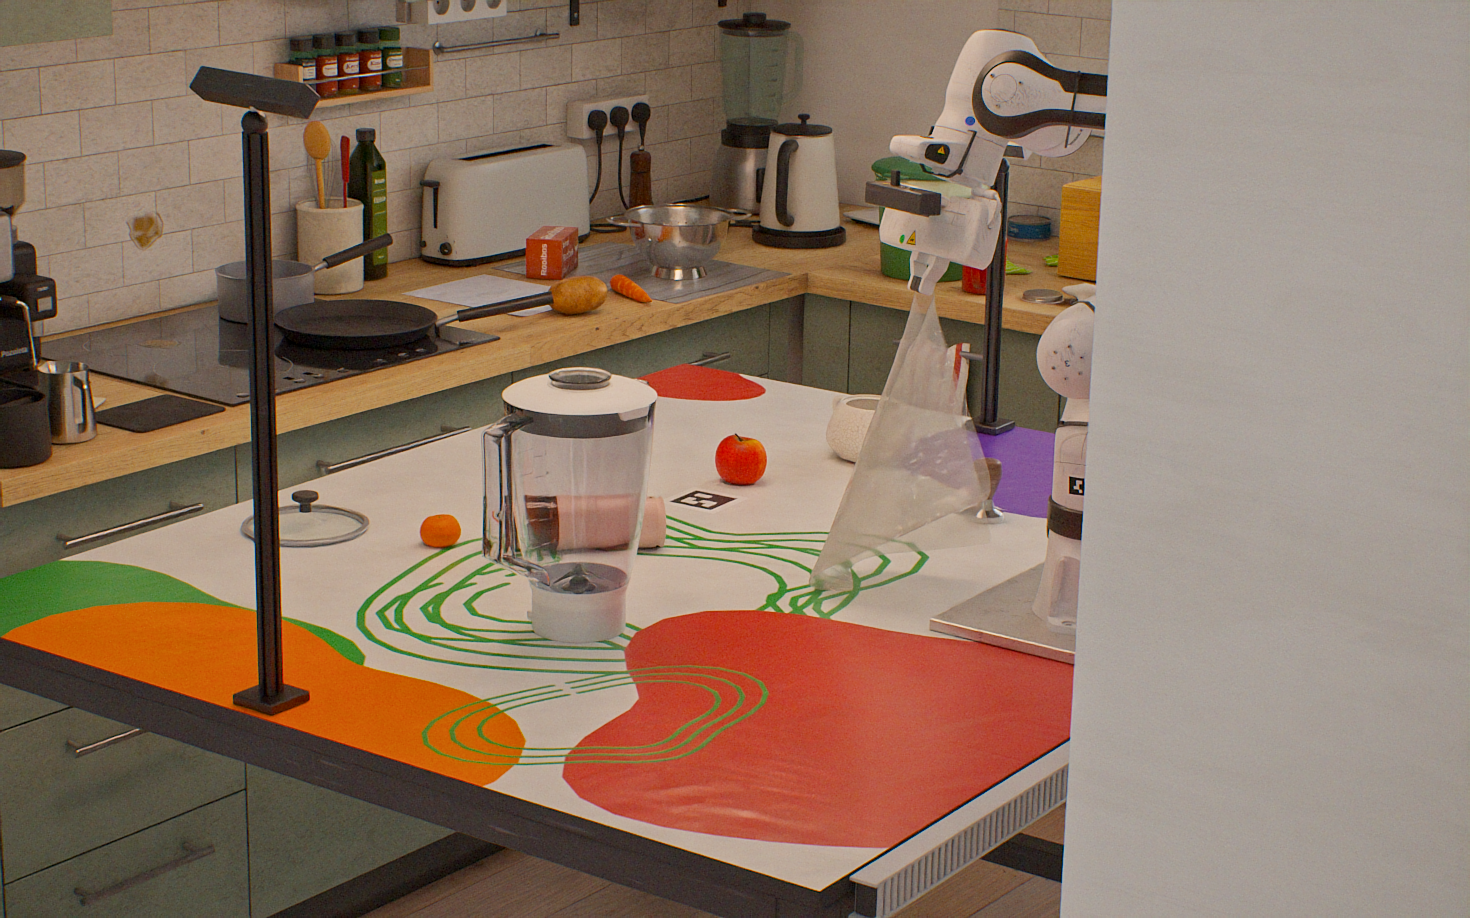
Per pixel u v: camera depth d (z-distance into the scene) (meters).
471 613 3.252
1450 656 1.560
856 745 2.870
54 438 3.747
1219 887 1.688
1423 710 1.577
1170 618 1.669
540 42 5.181
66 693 3.108
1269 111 1.558
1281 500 1.606
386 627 3.197
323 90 4.692
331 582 3.353
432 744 2.848
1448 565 1.549
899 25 5.471
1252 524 1.621
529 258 4.845
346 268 4.689
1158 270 1.624
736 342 4.894
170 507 3.879
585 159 5.152
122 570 3.381
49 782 3.793
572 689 3.012
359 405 4.091
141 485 3.828
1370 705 1.598
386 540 3.521
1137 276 1.634
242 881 4.135
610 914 4.471
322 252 4.670
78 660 3.069
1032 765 2.834
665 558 3.472
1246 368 1.602
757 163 5.458
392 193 4.936
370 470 3.831
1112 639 1.699
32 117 4.265
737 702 2.984
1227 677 1.653
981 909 4.522
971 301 4.755
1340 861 1.632
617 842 2.653
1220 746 1.666
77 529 3.749
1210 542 1.641
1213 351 1.613
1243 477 1.618
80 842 3.859
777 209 5.102
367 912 4.453
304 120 4.730
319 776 2.893
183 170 4.531
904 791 2.752
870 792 2.748
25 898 3.797
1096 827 1.736
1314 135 1.544
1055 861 4.198
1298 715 1.629
